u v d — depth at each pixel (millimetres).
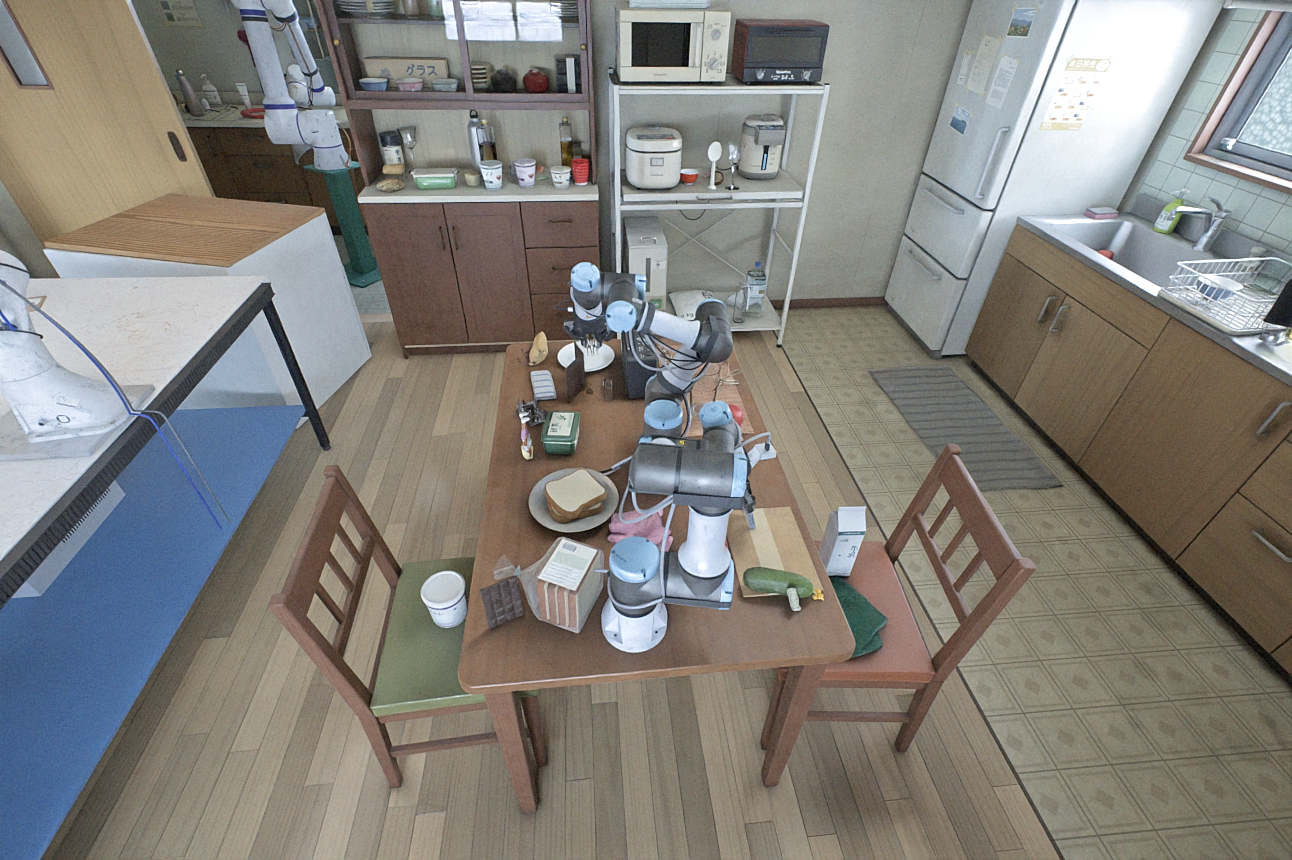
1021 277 2766
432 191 2731
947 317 3123
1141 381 2203
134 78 2650
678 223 3330
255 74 4232
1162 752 1696
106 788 1578
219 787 1580
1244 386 1870
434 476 2500
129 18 2525
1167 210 2559
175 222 2539
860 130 3129
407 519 2312
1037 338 2687
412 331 3081
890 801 1579
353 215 3774
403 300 2973
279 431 2355
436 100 2584
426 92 2584
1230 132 2479
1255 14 2299
